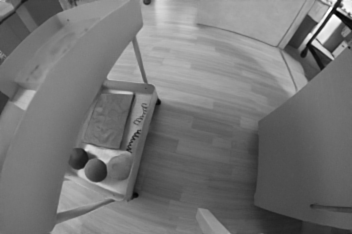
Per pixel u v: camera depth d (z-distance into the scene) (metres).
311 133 0.215
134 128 0.451
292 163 0.256
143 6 1.315
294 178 0.231
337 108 0.147
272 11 0.683
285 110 0.337
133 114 0.477
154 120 0.569
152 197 0.423
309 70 0.881
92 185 0.324
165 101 0.616
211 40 0.898
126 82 0.466
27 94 0.148
